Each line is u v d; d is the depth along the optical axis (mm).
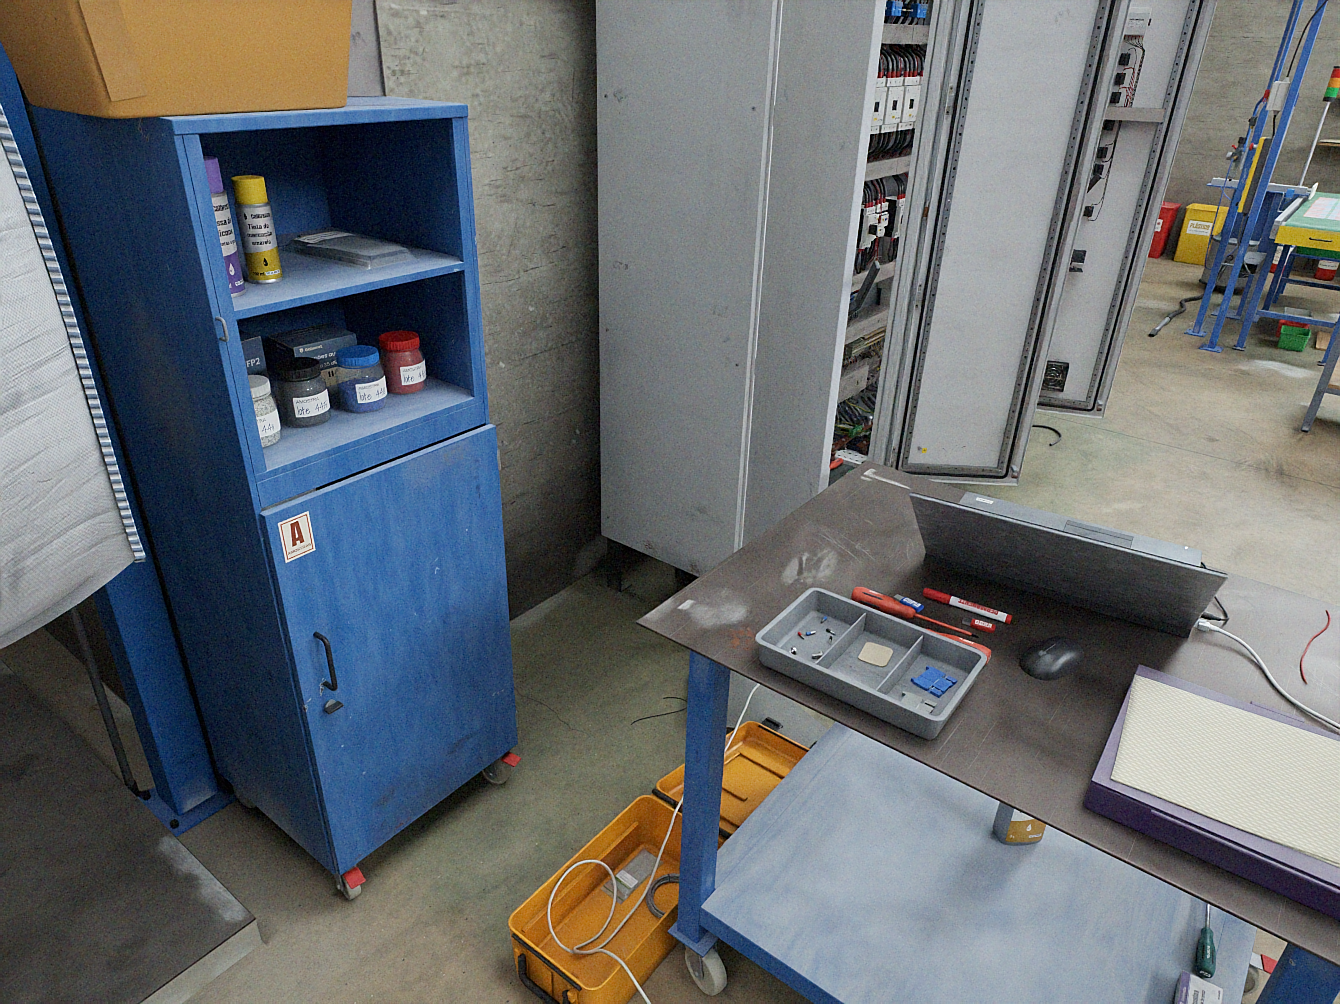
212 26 1178
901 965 1547
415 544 1698
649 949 1715
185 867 1876
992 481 3316
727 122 2100
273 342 1739
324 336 1750
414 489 1654
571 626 2804
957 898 1671
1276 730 1117
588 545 3025
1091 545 1196
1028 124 2750
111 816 1990
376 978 1754
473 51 2073
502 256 2333
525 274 2417
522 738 2357
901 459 3296
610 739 2362
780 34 1958
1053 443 4159
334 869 1825
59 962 1681
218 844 2029
